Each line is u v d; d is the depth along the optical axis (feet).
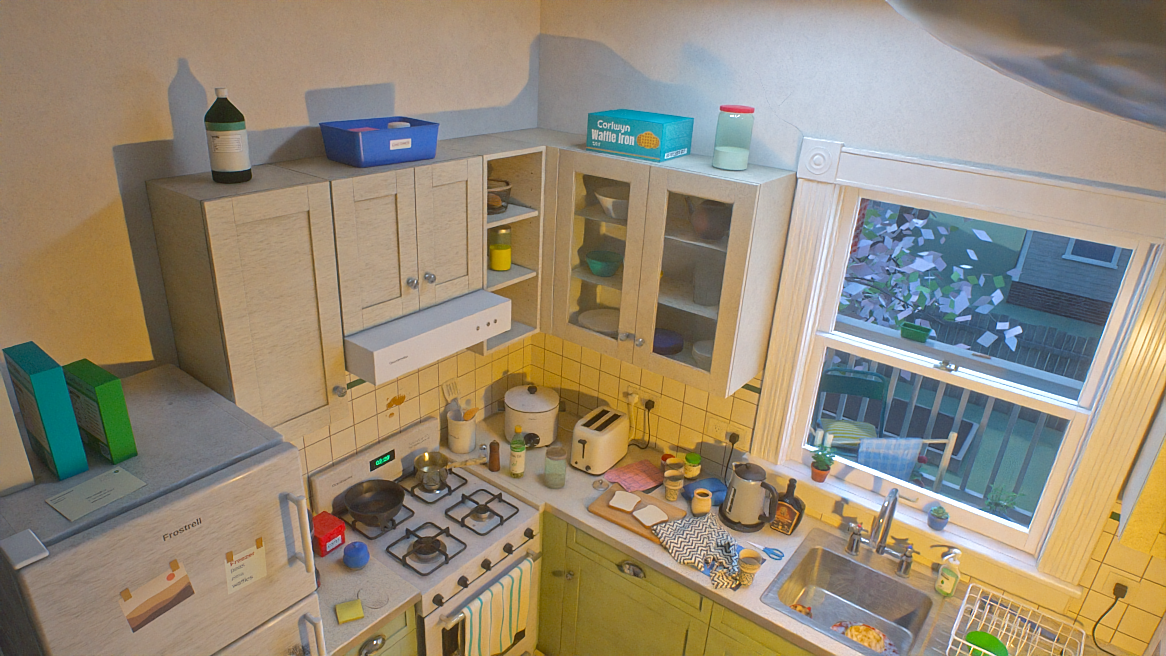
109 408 5.175
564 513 9.139
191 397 6.284
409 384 9.618
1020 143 6.677
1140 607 7.163
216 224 5.853
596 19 9.064
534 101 9.965
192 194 5.908
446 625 8.026
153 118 6.201
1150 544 6.051
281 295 6.554
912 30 6.950
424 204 7.553
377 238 7.231
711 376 8.342
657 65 8.740
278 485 5.645
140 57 5.977
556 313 9.549
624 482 9.732
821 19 7.435
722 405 9.606
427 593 7.879
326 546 8.153
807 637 7.422
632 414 10.518
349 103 7.695
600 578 9.244
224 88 6.086
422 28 8.148
